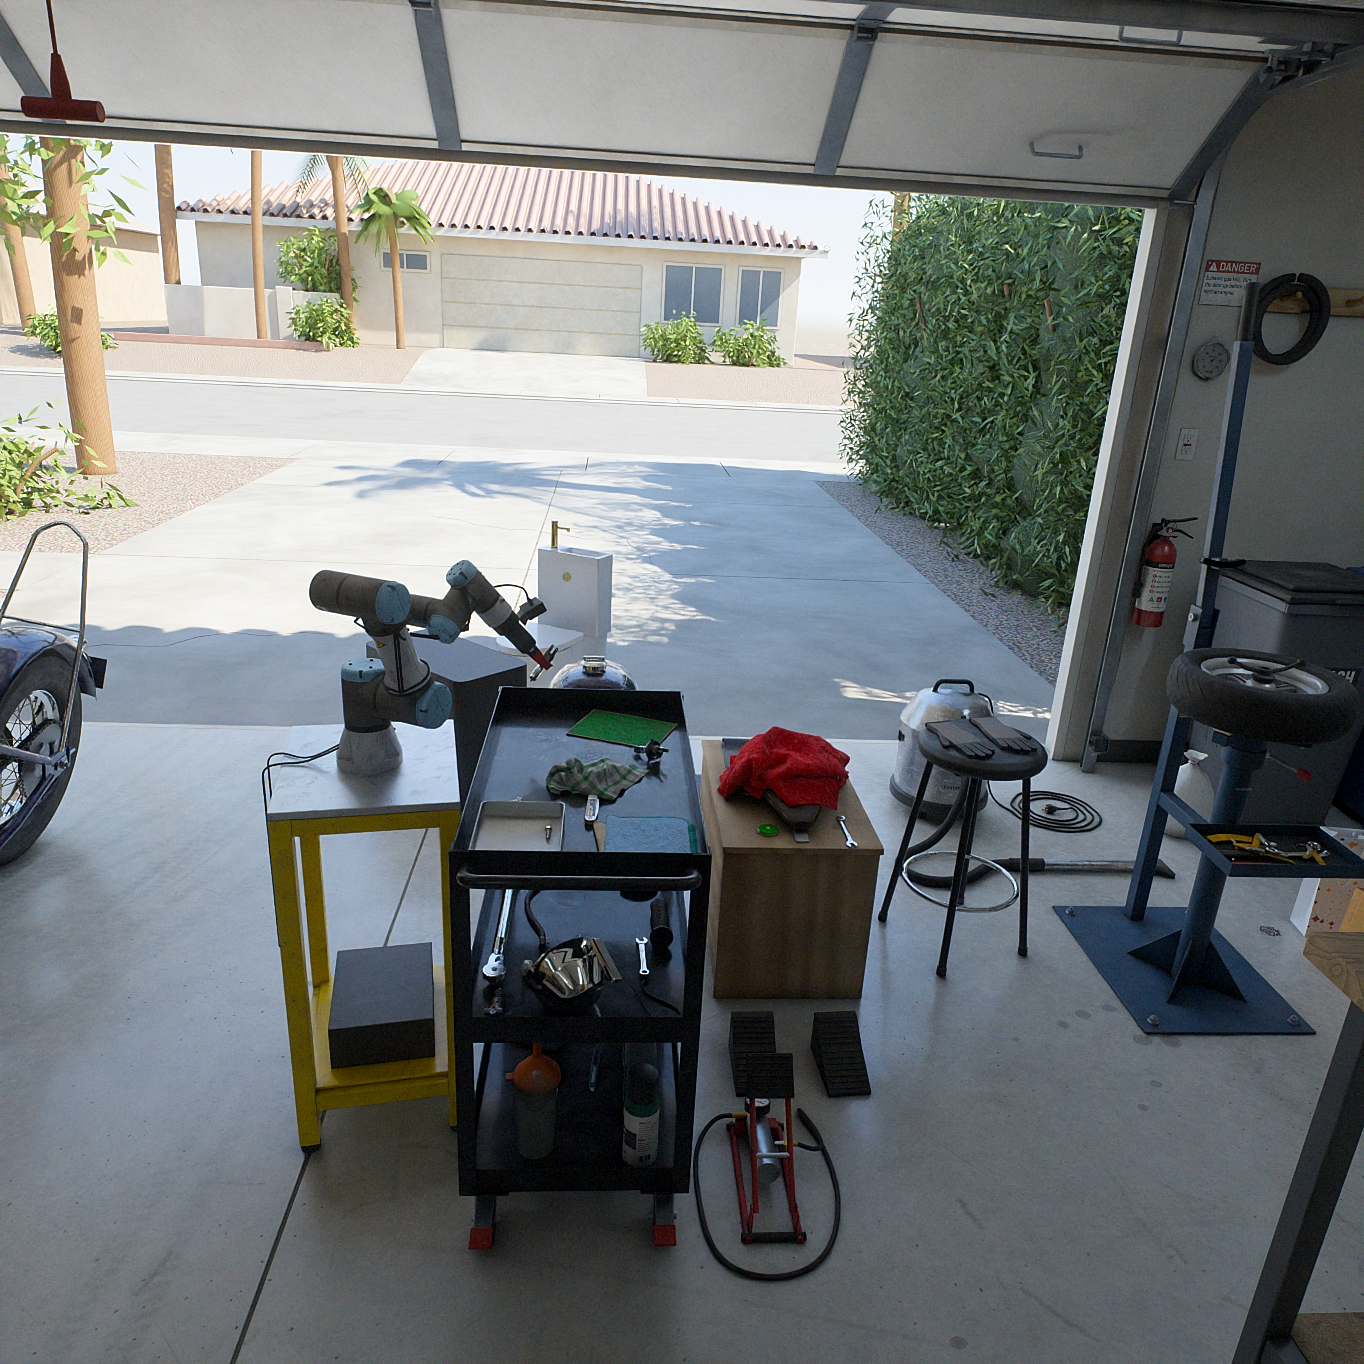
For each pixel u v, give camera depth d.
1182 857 3.488
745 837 2.519
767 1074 2.033
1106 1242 1.985
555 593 4.454
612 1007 1.846
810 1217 2.005
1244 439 3.811
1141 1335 1.804
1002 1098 2.344
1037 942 2.954
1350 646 3.428
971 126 3.181
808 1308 1.820
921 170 3.354
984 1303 1.847
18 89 3.060
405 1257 1.874
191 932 2.786
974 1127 2.254
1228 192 3.509
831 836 2.547
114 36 2.888
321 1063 2.125
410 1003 2.166
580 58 2.952
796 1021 2.564
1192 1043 2.563
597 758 2.094
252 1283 1.809
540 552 4.428
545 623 4.525
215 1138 2.114
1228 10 2.499
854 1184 2.087
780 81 3.025
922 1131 2.235
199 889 2.987
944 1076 2.403
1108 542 3.915
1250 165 3.484
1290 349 3.655
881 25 2.823
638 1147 1.900
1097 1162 2.177
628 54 2.939
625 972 1.946
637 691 2.340
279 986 2.588
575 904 2.159
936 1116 2.280
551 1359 1.707
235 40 2.899
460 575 1.981
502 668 3.479
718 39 2.892
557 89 3.055
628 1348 1.732
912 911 3.076
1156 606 3.886
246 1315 1.752
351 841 3.297
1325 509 3.926
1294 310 3.643
